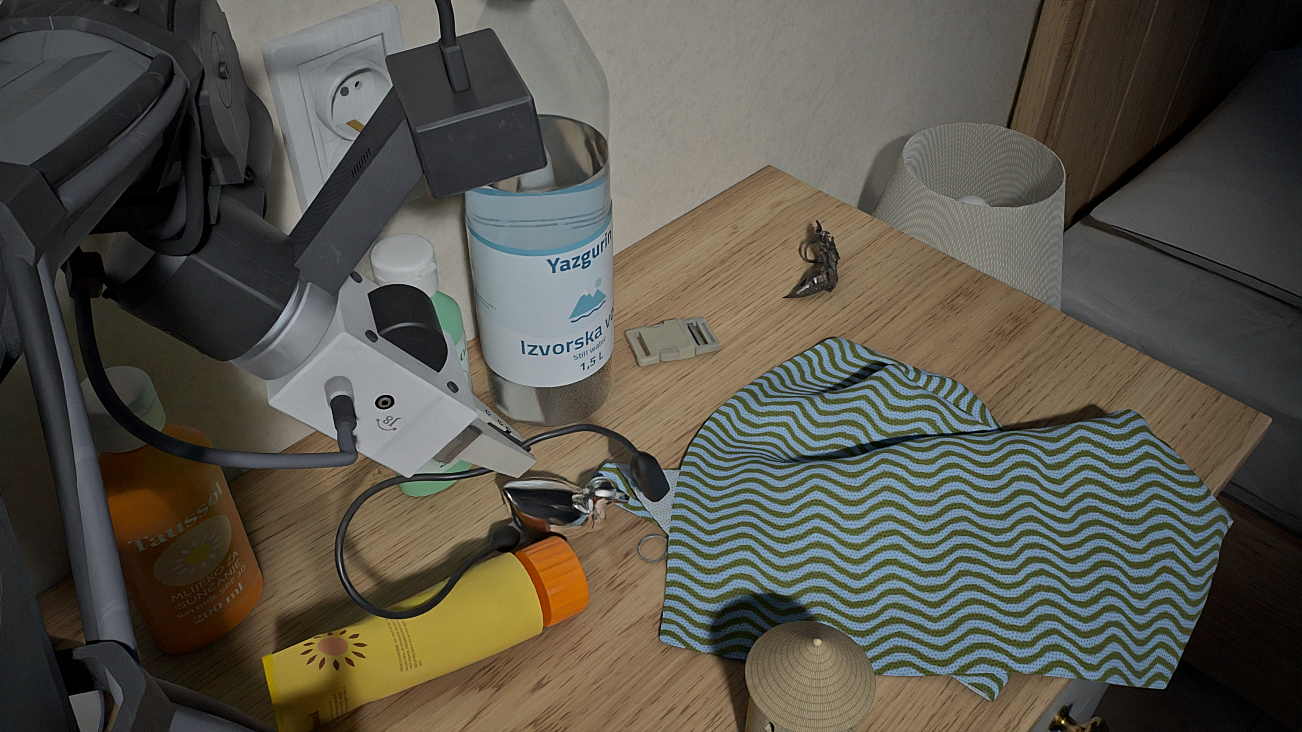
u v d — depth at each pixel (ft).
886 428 2.292
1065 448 2.182
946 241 3.123
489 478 2.259
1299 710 4.637
